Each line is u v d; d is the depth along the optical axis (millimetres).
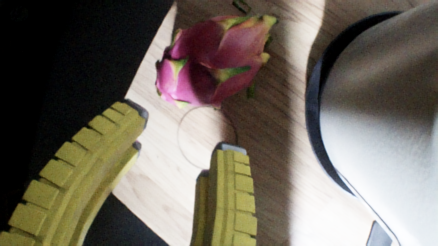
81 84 1514
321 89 197
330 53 196
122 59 1368
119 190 327
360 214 226
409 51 61
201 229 133
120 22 1335
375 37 103
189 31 186
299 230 251
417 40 57
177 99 208
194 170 281
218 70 174
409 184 56
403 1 181
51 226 76
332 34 210
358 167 104
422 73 52
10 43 1314
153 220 315
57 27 1486
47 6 1389
